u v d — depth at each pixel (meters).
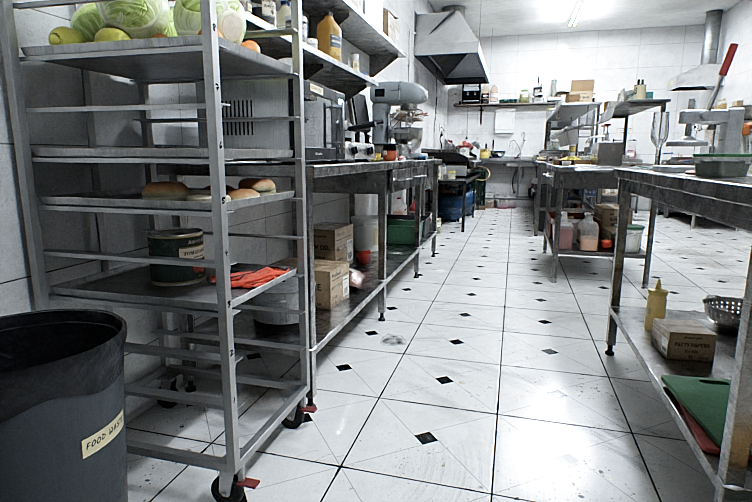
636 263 4.347
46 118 1.368
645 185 1.862
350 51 3.775
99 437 1.004
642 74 8.192
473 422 1.750
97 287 1.431
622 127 8.411
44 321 1.188
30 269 1.346
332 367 2.198
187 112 1.951
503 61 8.734
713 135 7.160
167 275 1.437
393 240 3.890
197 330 1.973
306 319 1.649
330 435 1.666
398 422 1.748
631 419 1.774
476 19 7.601
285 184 2.823
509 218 7.413
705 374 1.593
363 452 1.571
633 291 3.449
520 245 5.194
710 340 1.675
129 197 1.523
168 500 1.350
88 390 0.961
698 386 1.449
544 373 2.146
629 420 1.767
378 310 2.802
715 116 1.651
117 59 1.267
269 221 2.660
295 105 1.519
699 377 1.508
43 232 1.378
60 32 1.209
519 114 8.819
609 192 8.186
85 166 1.501
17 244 1.307
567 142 5.878
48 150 1.271
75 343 1.206
